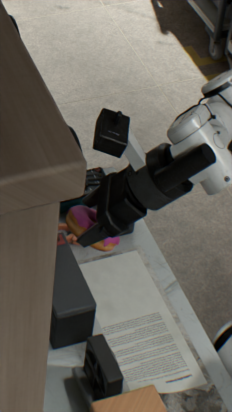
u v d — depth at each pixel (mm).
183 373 1682
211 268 2892
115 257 1913
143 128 3432
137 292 1838
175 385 1660
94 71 3706
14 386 751
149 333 1757
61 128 607
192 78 3675
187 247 2964
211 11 3761
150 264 1900
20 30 3929
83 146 3351
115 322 1778
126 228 1414
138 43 3861
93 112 3504
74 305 1293
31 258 646
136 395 1110
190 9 4070
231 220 3058
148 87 3628
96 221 1517
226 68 3729
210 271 2882
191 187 1370
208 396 1641
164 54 3801
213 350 1725
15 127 607
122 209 1394
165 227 3035
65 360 1325
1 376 735
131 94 3591
